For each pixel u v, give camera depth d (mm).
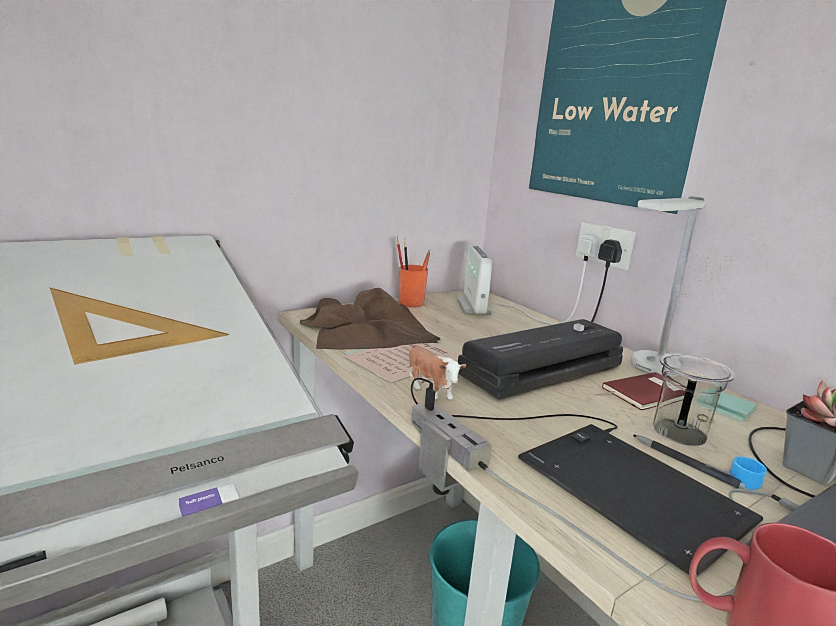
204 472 570
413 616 1329
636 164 1118
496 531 698
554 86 1269
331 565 1466
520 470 699
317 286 1293
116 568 486
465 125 1396
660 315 1119
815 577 477
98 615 1041
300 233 1226
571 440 762
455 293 1496
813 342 894
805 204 879
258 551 1417
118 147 973
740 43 930
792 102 876
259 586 1381
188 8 969
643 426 838
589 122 1202
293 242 1223
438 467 731
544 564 1489
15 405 601
